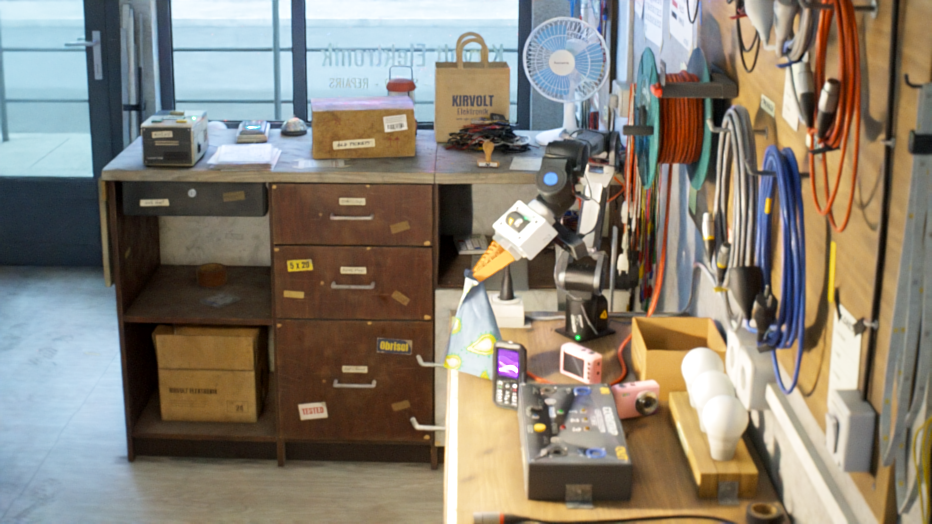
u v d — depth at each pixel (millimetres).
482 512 1804
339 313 3553
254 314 3627
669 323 2358
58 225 5457
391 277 3522
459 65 3764
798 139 1746
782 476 1865
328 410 3621
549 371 2352
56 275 5394
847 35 1367
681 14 2788
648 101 2280
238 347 3695
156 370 4010
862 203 1458
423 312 3541
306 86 5364
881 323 1382
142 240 3835
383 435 3632
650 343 2369
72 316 4909
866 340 1434
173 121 3530
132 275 3716
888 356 1249
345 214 3487
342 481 3603
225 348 3698
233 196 3504
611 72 4001
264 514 3415
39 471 3642
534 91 5213
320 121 3579
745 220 1857
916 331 1244
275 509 3442
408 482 3597
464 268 3687
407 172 3454
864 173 1452
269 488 3560
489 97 3786
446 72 3768
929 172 1170
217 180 3480
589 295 2490
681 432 2023
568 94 3771
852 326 1482
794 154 1642
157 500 3485
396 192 3466
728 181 2055
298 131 3907
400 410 3612
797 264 1596
